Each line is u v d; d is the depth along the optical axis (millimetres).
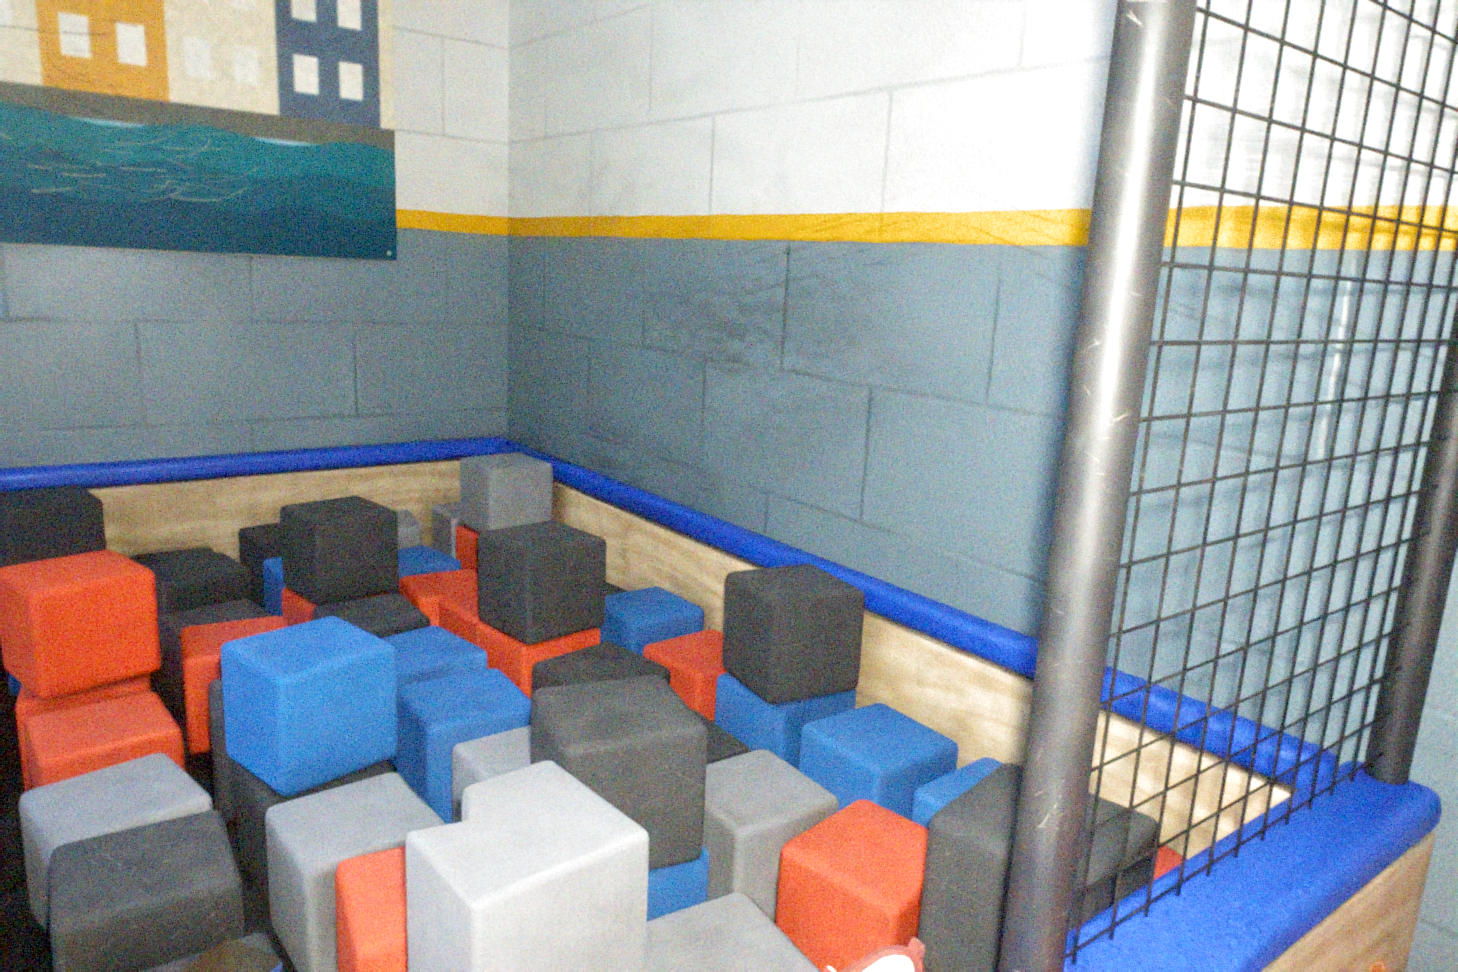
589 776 1005
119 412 2114
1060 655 576
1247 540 1139
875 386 1580
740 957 969
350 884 987
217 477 2212
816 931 1069
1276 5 1064
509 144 2510
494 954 734
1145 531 1237
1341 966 888
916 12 1449
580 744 1003
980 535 1441
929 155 1453
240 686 1230
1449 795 1002
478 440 2559
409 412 2497
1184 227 1164
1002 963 634
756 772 1286
